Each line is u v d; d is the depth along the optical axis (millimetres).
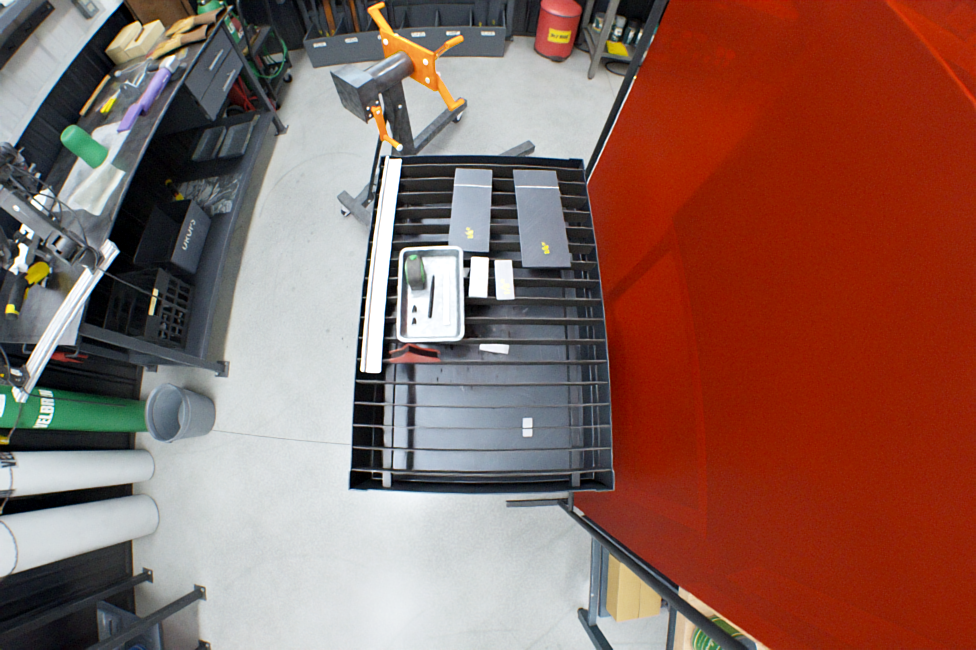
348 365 1633
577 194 1002
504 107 2064
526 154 1825
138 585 1286
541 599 1356
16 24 637
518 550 1420
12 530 669
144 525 1284
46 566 858
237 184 1678
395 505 1471
